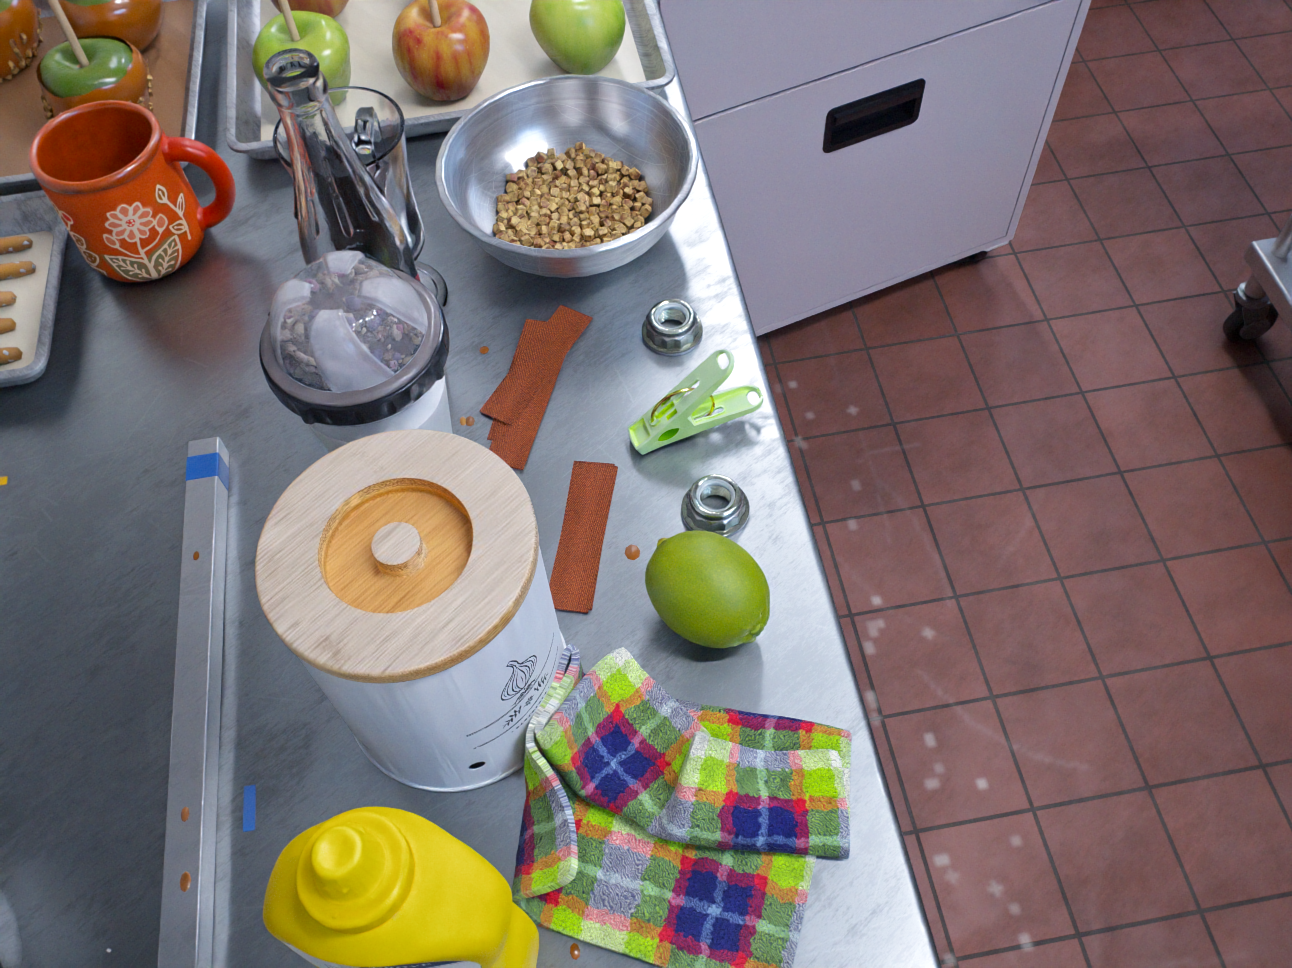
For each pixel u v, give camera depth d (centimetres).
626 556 65.6
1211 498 165.2
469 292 77.2
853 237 166.3
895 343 183.0
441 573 49.2
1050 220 196.5
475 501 49.8
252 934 55.0
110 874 56.8
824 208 158.2
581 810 57.3
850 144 149.8
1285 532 161.7
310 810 58.2
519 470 69.1
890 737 147.5
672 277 77.2
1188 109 210.5
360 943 39.9
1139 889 136.2
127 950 54.8
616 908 54.5
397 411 56.6
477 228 71.7
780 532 66.1
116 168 79.0
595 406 71.5
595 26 83.8
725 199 148.2
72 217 73.1
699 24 124.4
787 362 181.7
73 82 80.2
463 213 75.9
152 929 55.3
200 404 72.8
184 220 76.8
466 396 72.4
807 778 56.6
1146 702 148.8
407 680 46.1
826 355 182.2
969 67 148.2
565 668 57.3
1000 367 179.6
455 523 50.5
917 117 151.2
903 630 155.7
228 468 69.7
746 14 126.0
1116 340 181.6
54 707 61.8
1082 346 181.2
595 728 58.1
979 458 170.4
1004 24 144.6
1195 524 162.9
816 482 169.2
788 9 128.0
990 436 172.5
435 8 82.8
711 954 53.3
